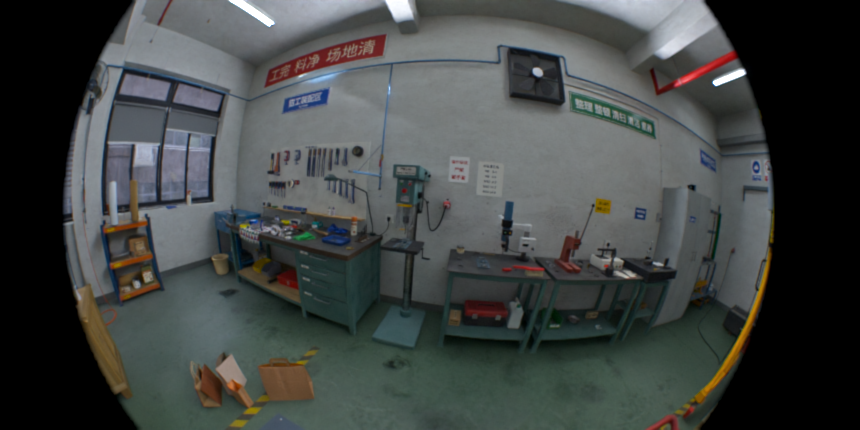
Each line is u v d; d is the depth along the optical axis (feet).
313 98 7.274
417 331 5.655
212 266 7.042
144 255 2.923
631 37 3.097
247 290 6.234
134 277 2.319
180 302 3.709
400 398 3.314
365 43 6.505
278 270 7.340
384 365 4.311
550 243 6.028
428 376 4.044
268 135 8.043
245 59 6.972
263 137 8.137
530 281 4.519
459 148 6.359
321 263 5.224
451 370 4.258
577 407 2.331
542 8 4.139
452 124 6.313
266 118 8.006
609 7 2.488
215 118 6.917
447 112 6.297
